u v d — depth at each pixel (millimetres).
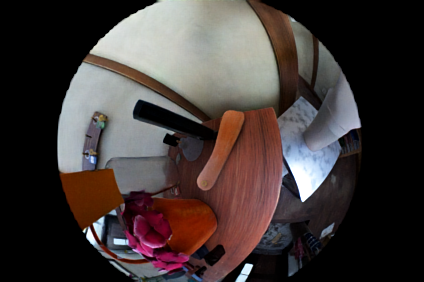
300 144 137
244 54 114
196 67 200
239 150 132
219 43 90
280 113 321
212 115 539
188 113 429
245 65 159
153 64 141
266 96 269
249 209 88
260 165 102
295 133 155
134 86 160
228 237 79
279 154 86
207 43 93
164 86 278
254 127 123
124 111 155
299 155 135
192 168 193
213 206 128
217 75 234
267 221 59
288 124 178
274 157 91
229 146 141
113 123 122
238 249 51
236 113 150
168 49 95
